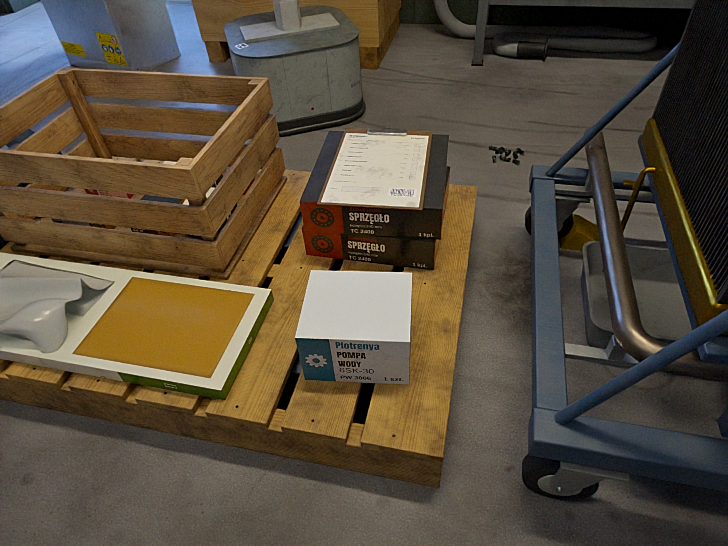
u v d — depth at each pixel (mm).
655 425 998
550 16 2534
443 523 886
